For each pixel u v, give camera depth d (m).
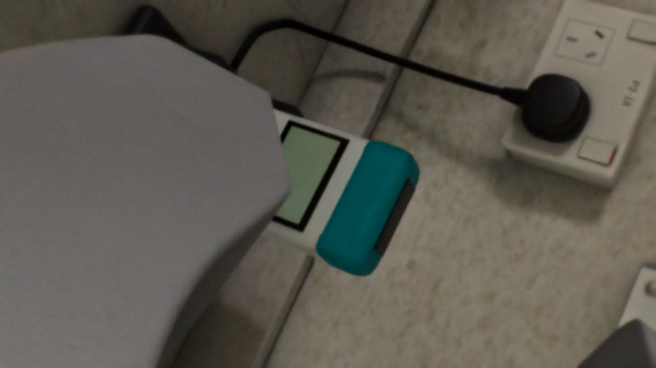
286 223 0.456
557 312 0.585
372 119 0.665
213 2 0.562
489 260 0.613
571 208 0.605
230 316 0.646
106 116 0.057
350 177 0.455
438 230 0.632
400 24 0.678
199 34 0.560
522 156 0.613
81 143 0.051
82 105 0.057
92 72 0.063
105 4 0.484
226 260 0.056
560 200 0.609
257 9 0.604
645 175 0.595
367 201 0.446
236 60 0.588
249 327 0.638
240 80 0.085
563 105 0.568
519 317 0.593
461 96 0.661
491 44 0.667
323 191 0.457
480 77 0.661
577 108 0.566
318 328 0.639
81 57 0.065
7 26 0.434
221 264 0.055
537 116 0.572
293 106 0.520
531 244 0.606
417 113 0.669
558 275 0.593
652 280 0.558
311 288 0.651
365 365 0.618
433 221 0.636
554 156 0.586
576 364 0.570
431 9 0.694
